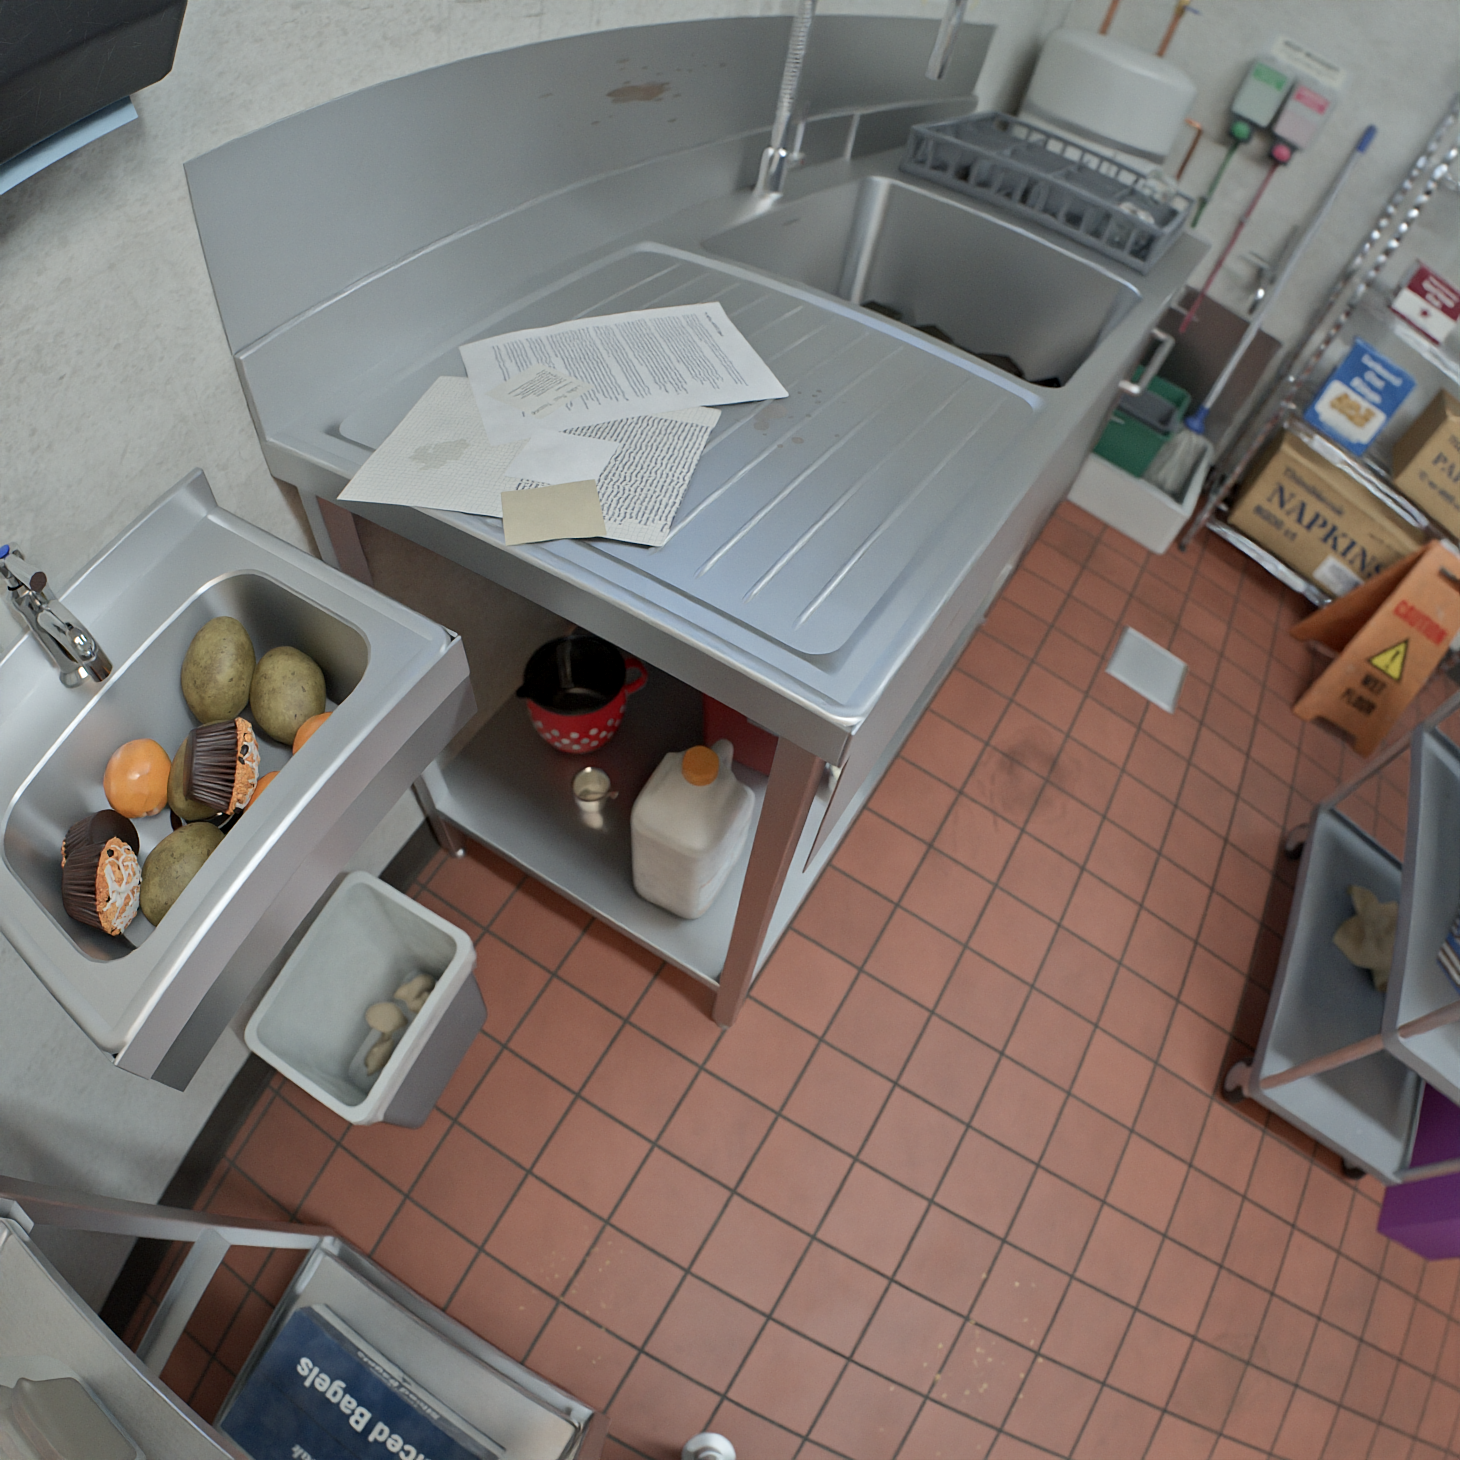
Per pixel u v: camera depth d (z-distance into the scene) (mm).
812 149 971
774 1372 1200
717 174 850
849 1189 1333
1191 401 2118
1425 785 1302
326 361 571
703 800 1029
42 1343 340
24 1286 349
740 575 606
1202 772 1837
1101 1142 1449
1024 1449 1218
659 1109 1318
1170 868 1709
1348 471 1673
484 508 577
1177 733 1866
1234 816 1810
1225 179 1462
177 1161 1006
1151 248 1110
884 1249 1307
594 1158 1268
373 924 1130
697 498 631
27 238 229
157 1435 345
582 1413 996
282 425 576
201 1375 978
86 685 481
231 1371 997
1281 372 1844
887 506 671
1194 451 2073
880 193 1067
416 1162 1201
